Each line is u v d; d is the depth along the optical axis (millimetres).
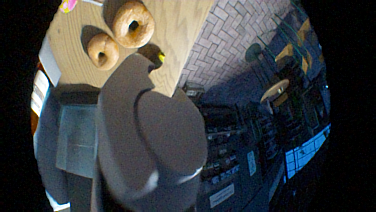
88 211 159
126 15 109
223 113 2680
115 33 128
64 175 173
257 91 2416
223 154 2685
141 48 199
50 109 131
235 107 3145
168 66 264
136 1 105
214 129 2080
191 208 51
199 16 157
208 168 2190
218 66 1525
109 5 92
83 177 210
